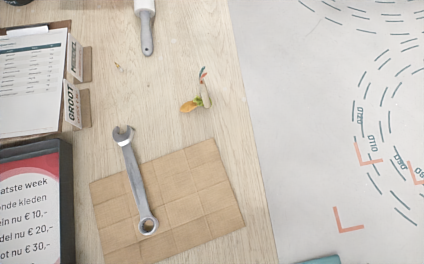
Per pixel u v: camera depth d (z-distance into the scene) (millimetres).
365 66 1669
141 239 589
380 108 1583
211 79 712
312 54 1697
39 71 720
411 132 1537
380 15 1786
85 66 718
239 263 577
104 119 680
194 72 718
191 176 631
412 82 1633
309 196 1434
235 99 694
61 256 539
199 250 586
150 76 716
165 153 652
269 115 1575
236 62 726
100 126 674
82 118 673
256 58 1691
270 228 598
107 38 754
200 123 675
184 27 762
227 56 732
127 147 643
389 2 1818
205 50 739
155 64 727
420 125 1549
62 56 733
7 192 621
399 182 1451
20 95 698
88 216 609
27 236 591
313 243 1362
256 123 1561
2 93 701
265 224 601
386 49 1705
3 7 791
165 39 751
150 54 724
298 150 1510
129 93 701
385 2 1818
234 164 643
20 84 708
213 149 650
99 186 625
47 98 695
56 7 789
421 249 1348
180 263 578
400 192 1435
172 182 627
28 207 610
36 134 666
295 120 1564
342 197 1430
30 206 611
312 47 1713
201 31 758
